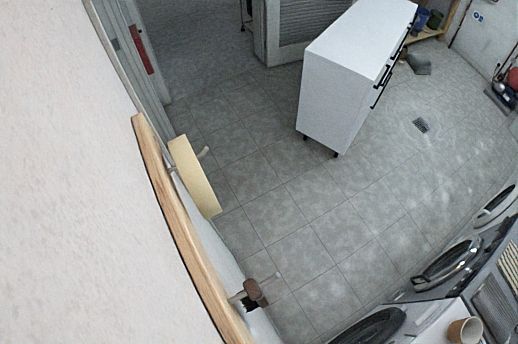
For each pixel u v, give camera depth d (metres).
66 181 0.088
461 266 0.950
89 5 0.239
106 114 0.196
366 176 1.901
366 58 1.277
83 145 0.121
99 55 0.251
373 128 2.111
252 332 0.397
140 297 0.103
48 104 0.093
